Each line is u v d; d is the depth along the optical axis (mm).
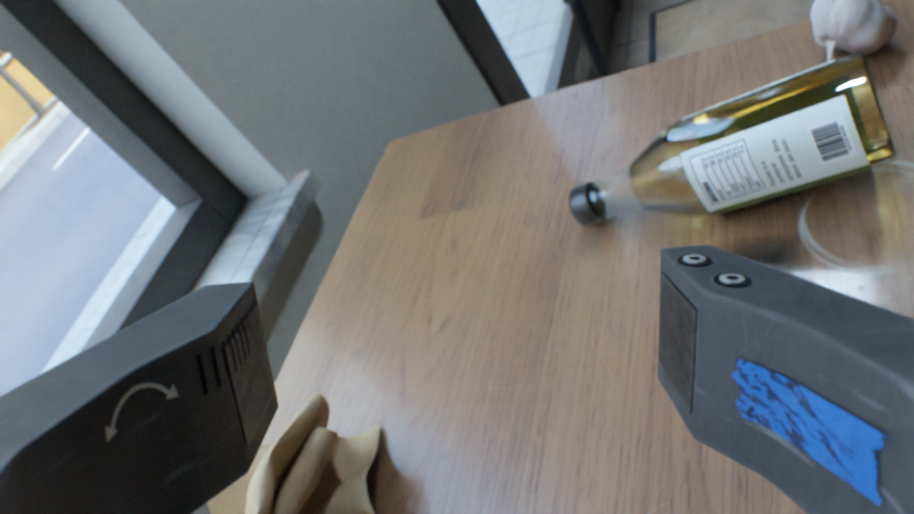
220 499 403
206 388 91
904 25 414
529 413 374
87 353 86
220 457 94
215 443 93
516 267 461
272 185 757
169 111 698
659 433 323
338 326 526
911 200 330
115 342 89
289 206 717
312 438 368
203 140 723
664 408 331
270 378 114
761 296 86
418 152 648
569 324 402
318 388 488
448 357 438
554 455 347
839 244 337
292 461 372
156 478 85
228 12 708
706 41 1793
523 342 412
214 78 678
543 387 381
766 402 84
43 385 78
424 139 659
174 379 86
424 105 1026
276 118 748
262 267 669
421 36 1052
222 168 755
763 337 83
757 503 276
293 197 725
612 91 542
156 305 662
